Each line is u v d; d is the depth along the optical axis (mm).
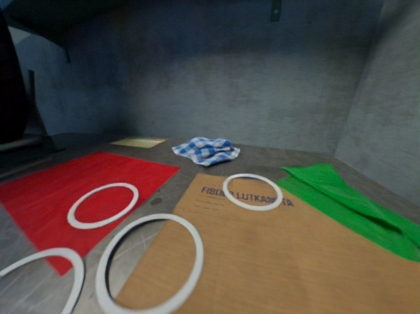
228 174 271
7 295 75
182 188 224
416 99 184
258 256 111
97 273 91
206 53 398
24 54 645
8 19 375
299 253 111
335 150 389
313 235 127
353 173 265
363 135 290
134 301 79
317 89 345
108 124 637
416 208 155
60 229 132
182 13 367
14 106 272
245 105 427
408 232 121
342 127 359
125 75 507
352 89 316
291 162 327
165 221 156
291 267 100
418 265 88
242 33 348
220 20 349
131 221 153
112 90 554
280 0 284
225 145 367
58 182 223
